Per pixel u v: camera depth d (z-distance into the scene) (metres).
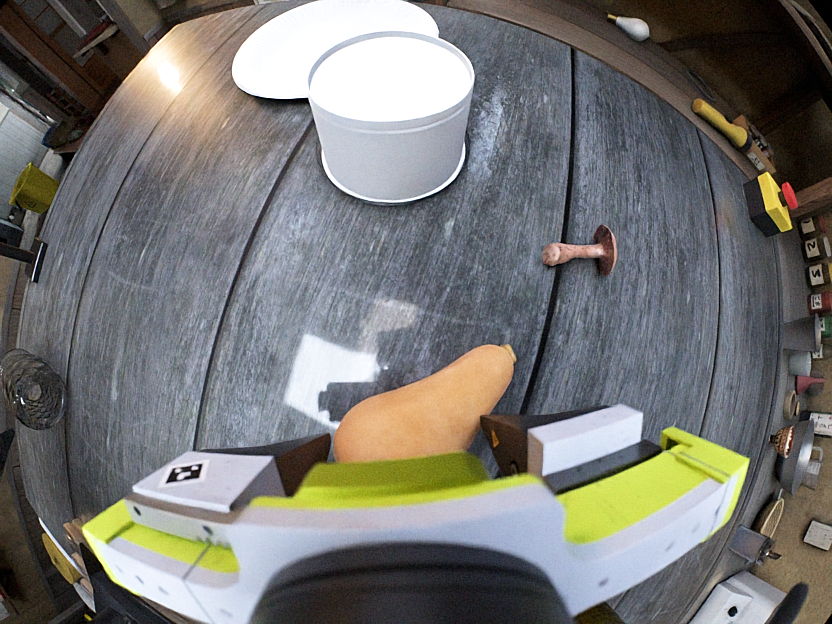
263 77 0.194
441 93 0.122
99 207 0.188
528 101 0.201
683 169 0.202
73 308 0.177
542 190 0.192
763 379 0.181
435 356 0.179
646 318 0.184
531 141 0.196
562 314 0.183
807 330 0.214
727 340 0.184
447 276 0.184
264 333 0.179
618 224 0.191
